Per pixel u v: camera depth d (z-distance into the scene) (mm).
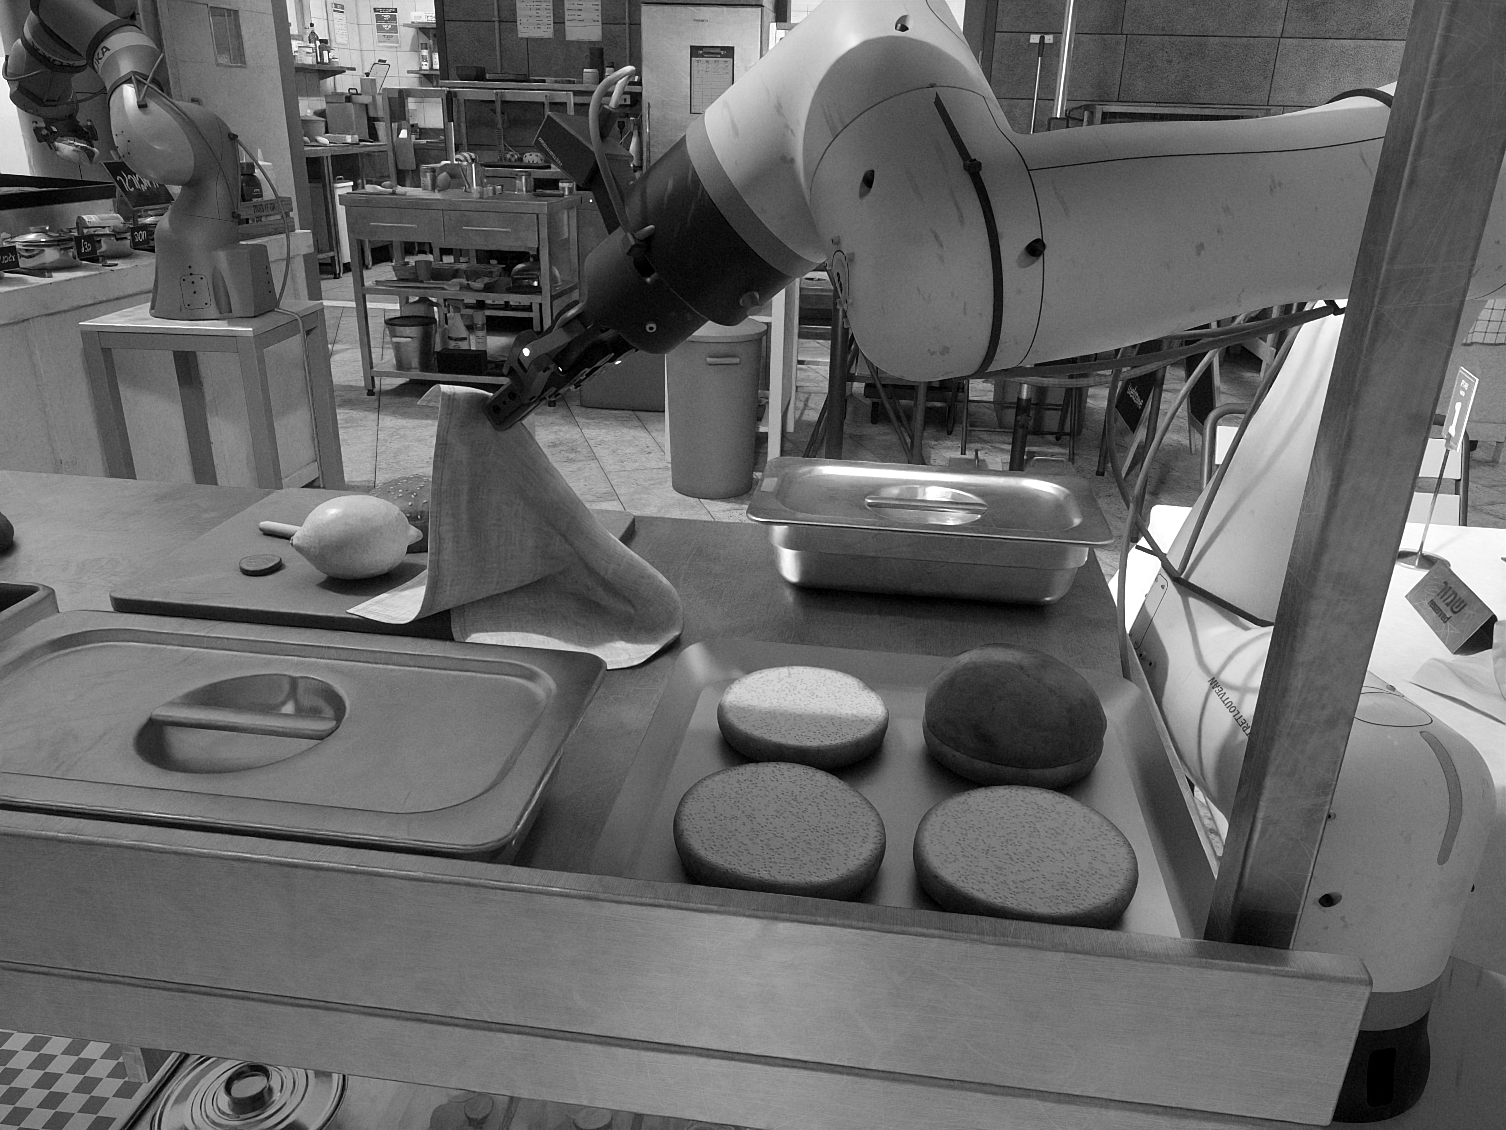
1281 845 395
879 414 4929
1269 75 5917
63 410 2593
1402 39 5780
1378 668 1112
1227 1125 415
